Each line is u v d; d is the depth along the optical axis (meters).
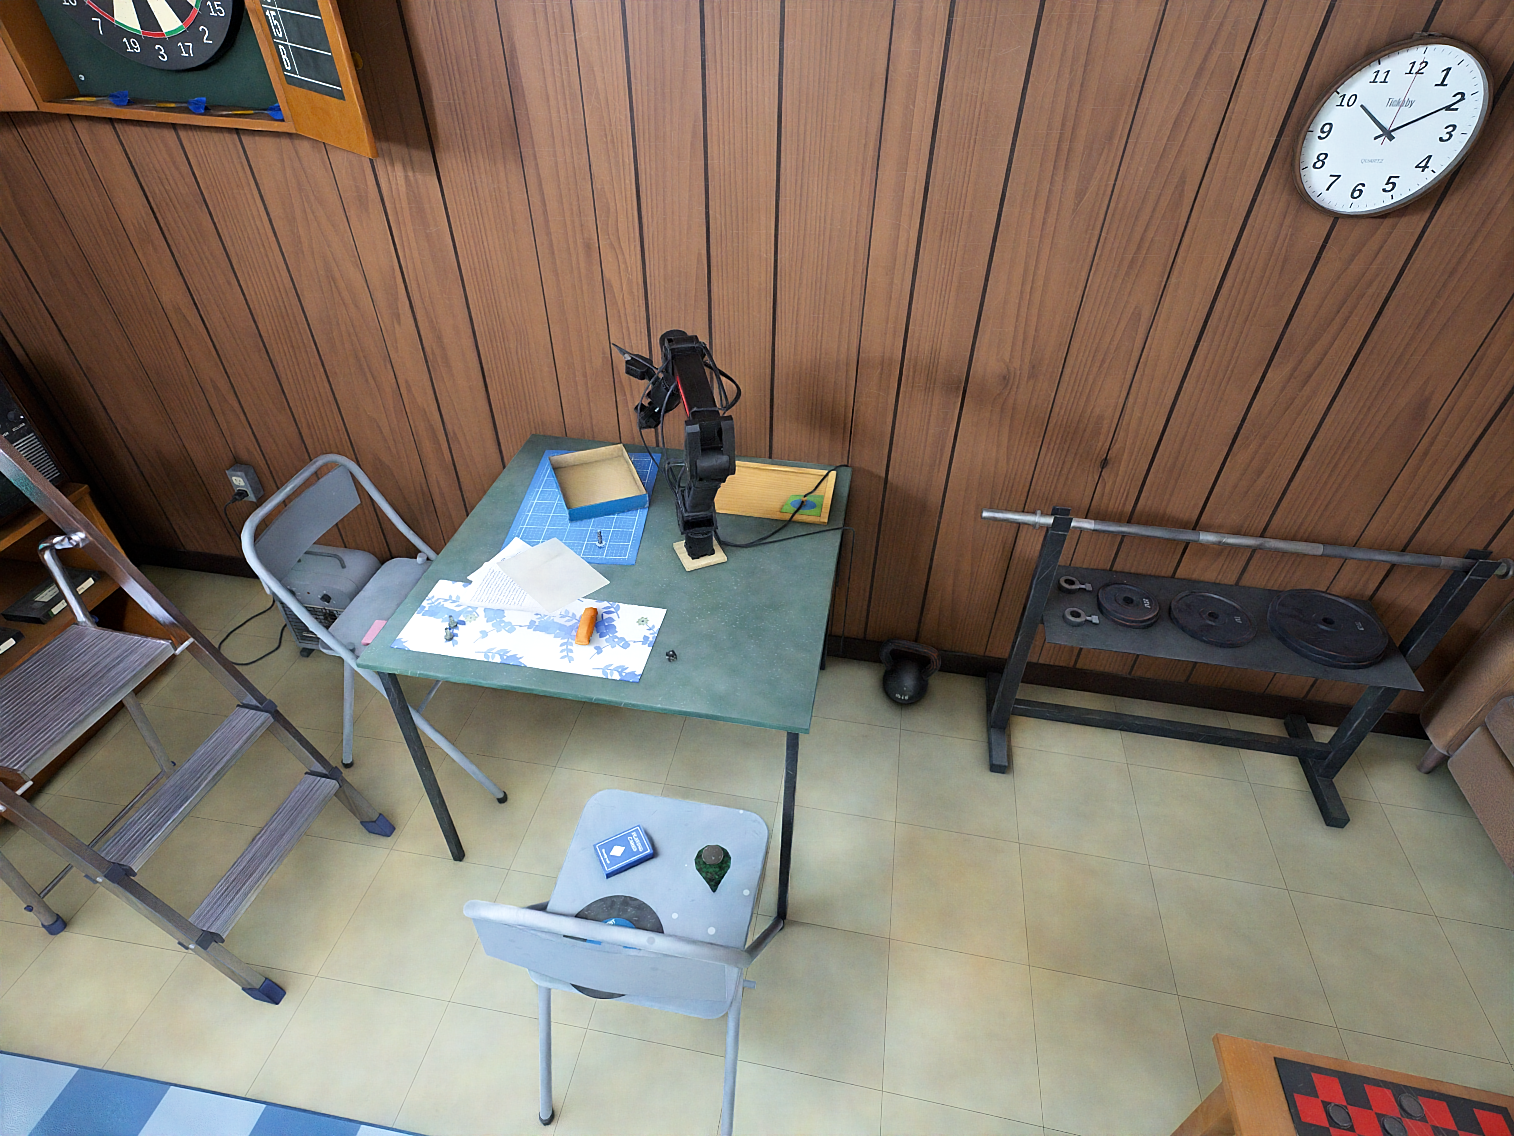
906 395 1.964
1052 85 1.530
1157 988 1.799
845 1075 1.661
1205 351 1.778
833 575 1.752
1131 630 1.956
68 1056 1.694
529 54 1.656
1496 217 1.544
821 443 2.089
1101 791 2.181
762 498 1.965
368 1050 1.694
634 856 1.501
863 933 1.880
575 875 1.493
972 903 1.938
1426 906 1.955
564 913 1.439
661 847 1.537
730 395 2.051
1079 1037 1.721
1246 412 1.846
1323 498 1.942
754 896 1.465
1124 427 1.917
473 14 1.632
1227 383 1.813
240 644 2.578
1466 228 1.561
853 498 2.177
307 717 2.355
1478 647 2.003
